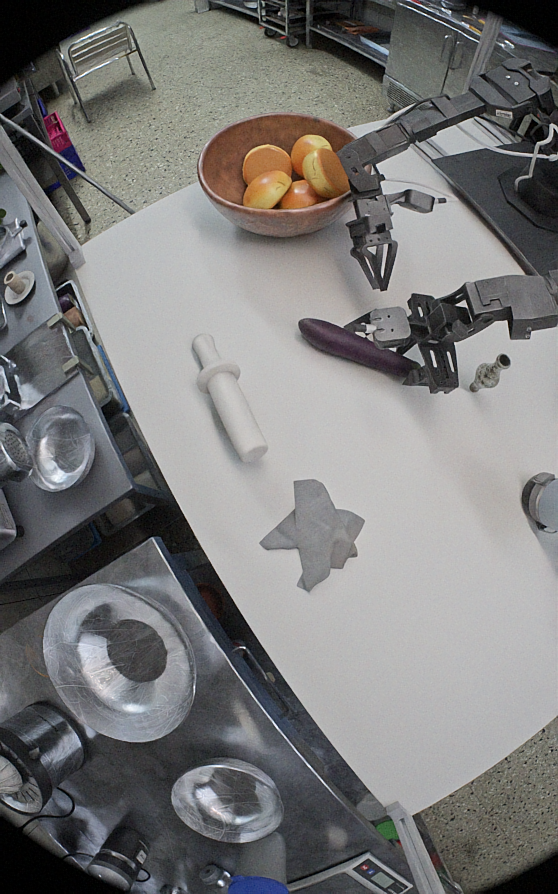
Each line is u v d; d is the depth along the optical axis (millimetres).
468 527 643
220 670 610
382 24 1896
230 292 715
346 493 652
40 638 607
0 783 346
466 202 772
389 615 617
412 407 679
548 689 586
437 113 452
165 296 714
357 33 1874
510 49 990
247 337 698
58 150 1597
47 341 828
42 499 769
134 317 706
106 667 597
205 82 2047
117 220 1775
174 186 1816
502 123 1351
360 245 614
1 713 567
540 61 987
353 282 722
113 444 801
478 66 673
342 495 651
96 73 2172
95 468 784
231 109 1961
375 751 570
